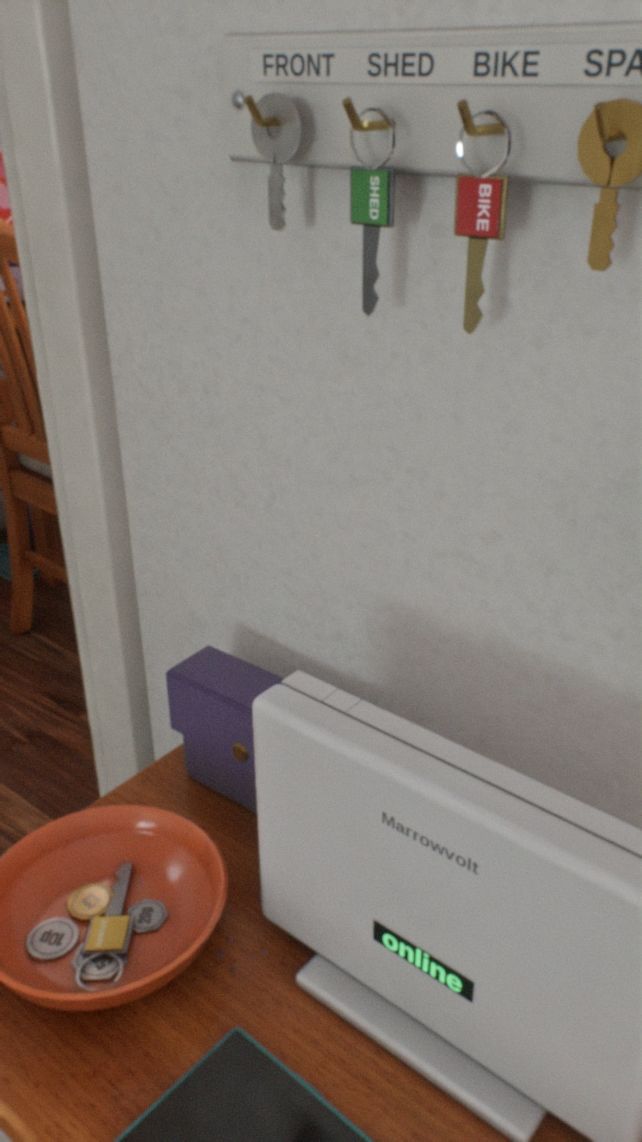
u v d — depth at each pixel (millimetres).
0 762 1924
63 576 2184
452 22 363
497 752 487
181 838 500
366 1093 400
